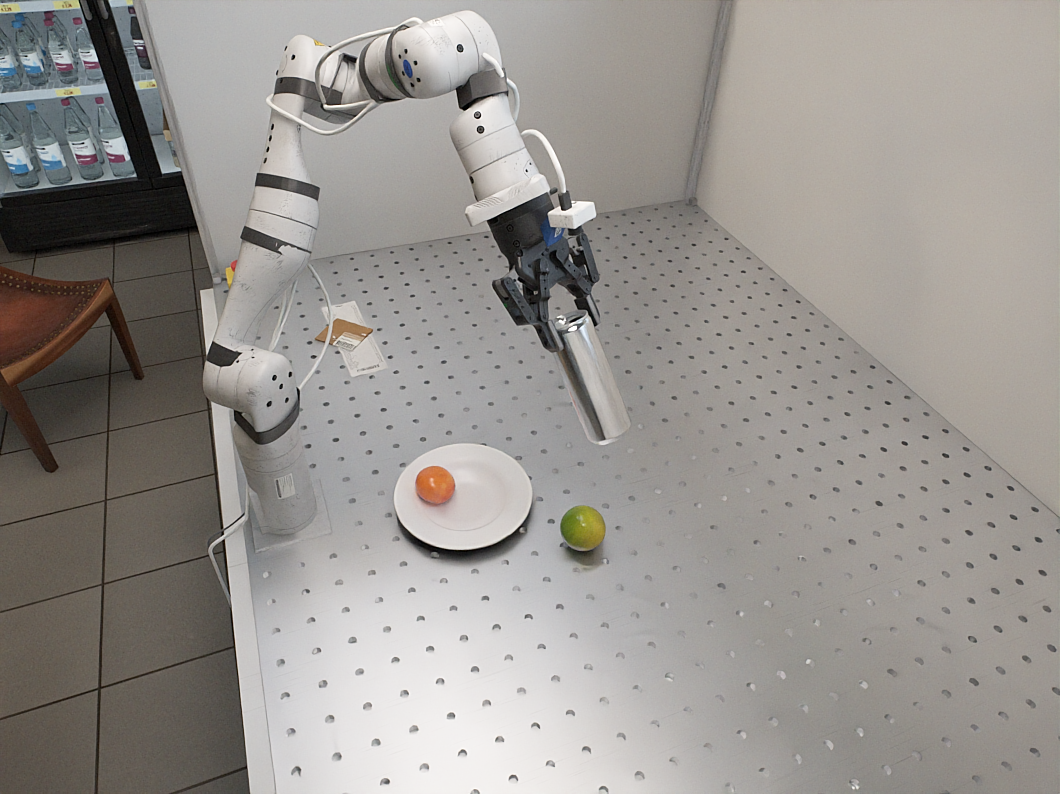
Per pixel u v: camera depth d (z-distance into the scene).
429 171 1.785
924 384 1.480
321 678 1.013
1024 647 1.081
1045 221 1.183
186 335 2.717
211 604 1.884
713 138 1.961
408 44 0.743
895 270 1.487
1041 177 1.174
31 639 1.797
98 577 1.934
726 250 1.915
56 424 2.352
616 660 1.046
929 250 1.401
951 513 1.270
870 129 1.470
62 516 2.079
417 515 1.197
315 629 1.068
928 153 1.357
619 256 1.876
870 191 1.503
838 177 1.577
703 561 1.192
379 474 1.297
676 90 1.890
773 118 1.727
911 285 1.458
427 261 1.831
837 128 1.550
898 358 1.529
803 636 1.084
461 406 1.436
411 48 0.740
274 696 0.992
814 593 1.140
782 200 1.759
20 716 1.657
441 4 1.559
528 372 1.520
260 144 1.605
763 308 1.721
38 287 2.332
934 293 1.411
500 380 1.498
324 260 1.819
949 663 1.059
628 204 2.061
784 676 1.042
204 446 2.299
